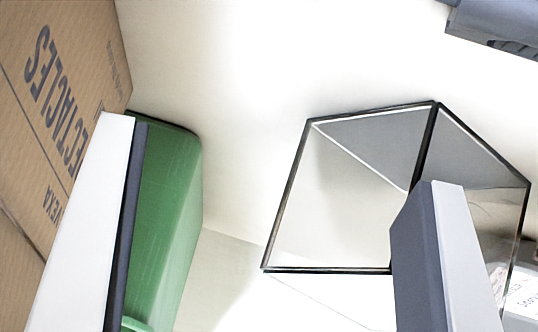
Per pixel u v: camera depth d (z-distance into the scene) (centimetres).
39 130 31.5
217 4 34.3
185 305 66.2
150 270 44.2
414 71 35.2
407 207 12.4
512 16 25.9
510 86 34.2
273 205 55.2
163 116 46.5
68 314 9.0
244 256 67.9
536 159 39.4
